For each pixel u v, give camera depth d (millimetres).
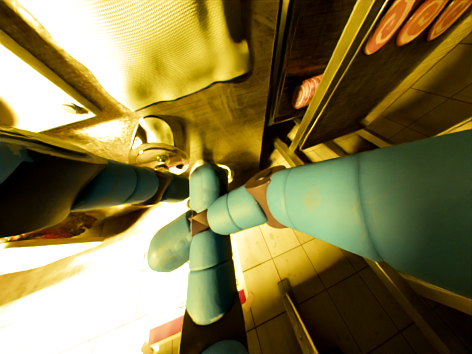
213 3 89
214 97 171
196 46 105
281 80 341
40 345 234
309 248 285
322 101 227
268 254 288
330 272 255
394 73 247
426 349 184
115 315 251
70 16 75
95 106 129
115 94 122
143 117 149
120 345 224
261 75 168
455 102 280
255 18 119
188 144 179
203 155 268
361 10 128
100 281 291
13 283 284
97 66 103
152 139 127
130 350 219
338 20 266
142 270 296
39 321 257
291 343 204
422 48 216
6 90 93
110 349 222
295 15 234
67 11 73
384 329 201
